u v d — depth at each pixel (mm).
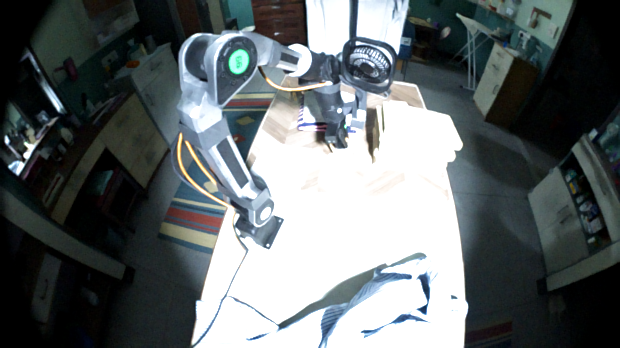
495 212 1270
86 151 799
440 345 284
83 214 1022
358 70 849
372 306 306
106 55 1012
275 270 459
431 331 258
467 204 1332
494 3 1562
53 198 570
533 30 1083
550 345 552
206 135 233
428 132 499
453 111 1971
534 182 1399
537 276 910
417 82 2294
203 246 1218
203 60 185
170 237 1245
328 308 371
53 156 679
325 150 661
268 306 409
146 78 1230
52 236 466
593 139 558
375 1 768
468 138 1729
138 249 1175
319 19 886
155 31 1266
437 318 283
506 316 817
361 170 614
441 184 576
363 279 441
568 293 727
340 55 1042
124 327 814
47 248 447
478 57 2320
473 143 1691
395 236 496
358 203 554
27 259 348
